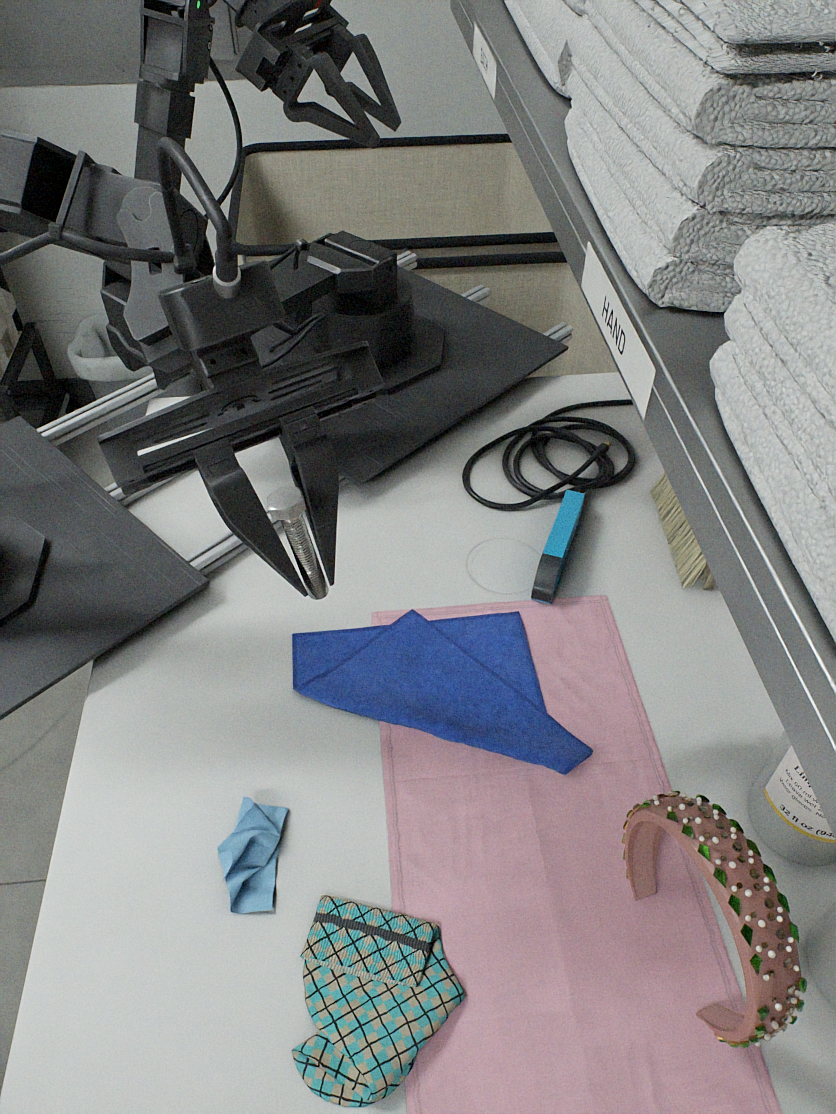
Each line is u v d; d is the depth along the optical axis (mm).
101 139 2035
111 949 600
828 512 224
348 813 672
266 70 653
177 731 725
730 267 334
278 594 835
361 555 872
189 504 927
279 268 1136
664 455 322
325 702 738
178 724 730
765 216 315
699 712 738
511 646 784
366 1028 550
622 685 757
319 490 440
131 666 773
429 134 2098
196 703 745
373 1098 525
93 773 697
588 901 622
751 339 265
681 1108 532
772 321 244
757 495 267
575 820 667
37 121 1993
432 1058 551
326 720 733
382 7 1892
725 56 278
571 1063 549
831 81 283
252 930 609
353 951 594
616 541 885
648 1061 550
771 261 246
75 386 2509
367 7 1889
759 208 304
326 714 737
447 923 611
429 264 1599
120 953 598
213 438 433
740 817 669
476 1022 566
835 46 282
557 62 506
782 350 236
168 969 591
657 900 623
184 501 930
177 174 741
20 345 2164
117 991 581
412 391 1029
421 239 1656
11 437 967
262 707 742
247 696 750
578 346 1712
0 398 2029
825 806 224
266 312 356
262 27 626
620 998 576
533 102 520
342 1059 545
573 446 996
